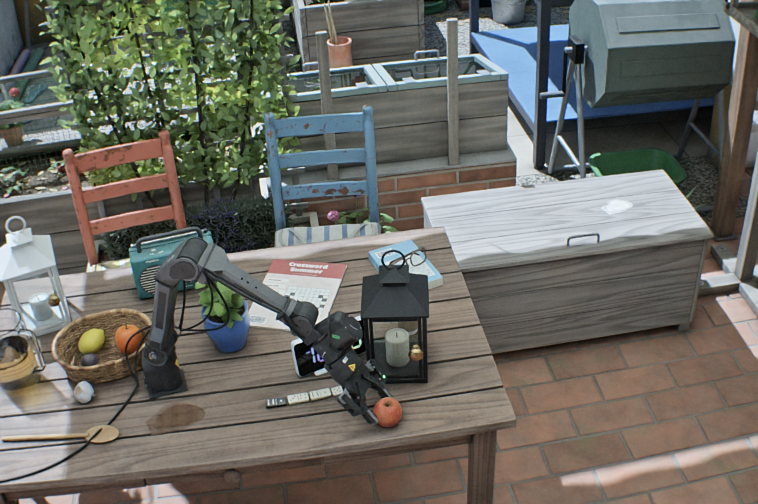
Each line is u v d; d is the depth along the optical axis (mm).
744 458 2809
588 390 3124
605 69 3520
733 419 2957
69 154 2831
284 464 2059
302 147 3538
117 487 2026
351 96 3448
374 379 2021
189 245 1911
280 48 3157
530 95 4495
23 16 6088
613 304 3204
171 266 1890
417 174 3595
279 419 2061
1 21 5662
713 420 2962
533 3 6260
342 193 3111
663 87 3593
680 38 3493
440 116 3555
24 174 3551
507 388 3162
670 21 3499
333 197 3595
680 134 4611
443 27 5925
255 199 3488
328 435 2005
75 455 1973
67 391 2148
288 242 3031
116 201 3437
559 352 3299
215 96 3194
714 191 4142
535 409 3065
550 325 3211
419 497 2784
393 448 2083
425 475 2853
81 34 2964
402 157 3633
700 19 3514
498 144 3667
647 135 4609
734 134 3526
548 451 2907
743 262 3457
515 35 5154
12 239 2212
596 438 2939
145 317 2263
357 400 1990
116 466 1944
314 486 2835
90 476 1922
